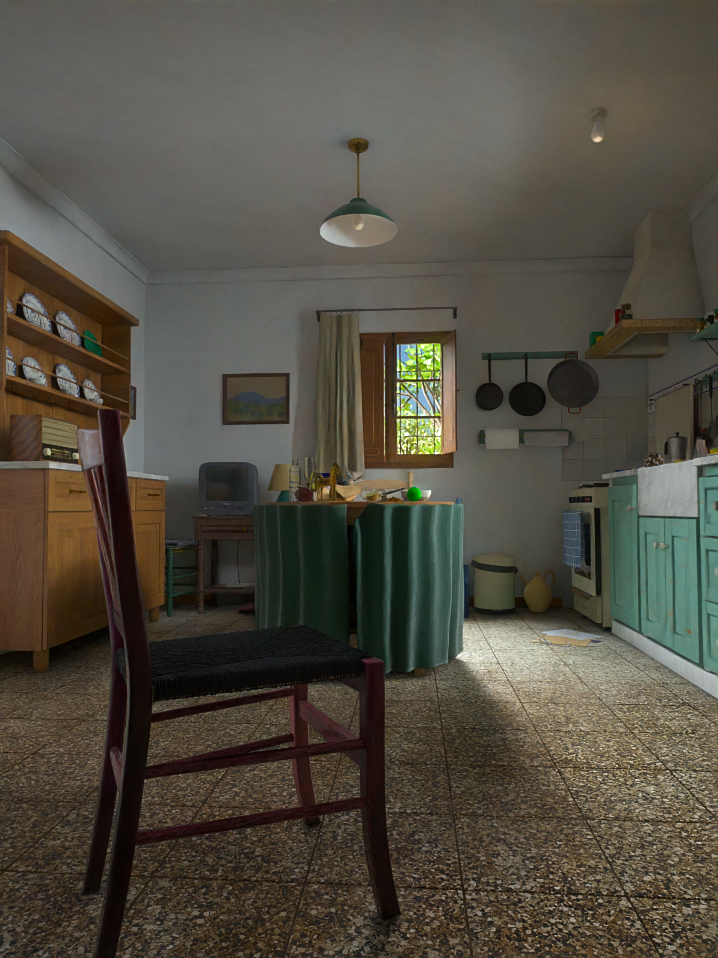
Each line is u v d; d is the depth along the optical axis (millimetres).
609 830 1484
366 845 1168
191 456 5011
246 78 2770
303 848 1410
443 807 1600
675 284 3910
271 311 5008
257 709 2382
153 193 3786
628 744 2020
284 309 5001
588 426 4784
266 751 1120
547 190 3767
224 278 5029
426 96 2903
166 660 1193
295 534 2828
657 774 1793
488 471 4833
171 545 4590
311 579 2772
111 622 1304
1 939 1116
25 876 1306
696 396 3934
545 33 2517
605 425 4775
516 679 2784
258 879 1293
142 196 3821
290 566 2833
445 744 2024
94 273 4277
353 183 3680
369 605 2735
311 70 2722
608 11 2404
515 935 1122
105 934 1014
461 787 1714
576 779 1762
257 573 3154
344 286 4972
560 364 4797
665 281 3922
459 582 3021
